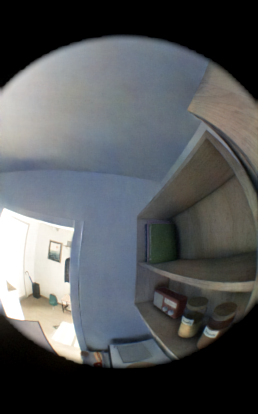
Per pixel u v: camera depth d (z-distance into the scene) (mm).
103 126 429
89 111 334
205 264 197
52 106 242
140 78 167
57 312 708
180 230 494
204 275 122
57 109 272
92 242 541
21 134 305
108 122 407
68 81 136
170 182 286
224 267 106
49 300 910
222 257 184
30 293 764
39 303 669
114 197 710
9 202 477
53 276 1426
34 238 1641
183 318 96
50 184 659
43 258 1564
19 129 259
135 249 566
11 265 627
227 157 85
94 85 198
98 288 408
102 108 327
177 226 529
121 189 753
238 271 51
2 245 324
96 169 757
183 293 287
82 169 752
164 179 793
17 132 269
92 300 356
